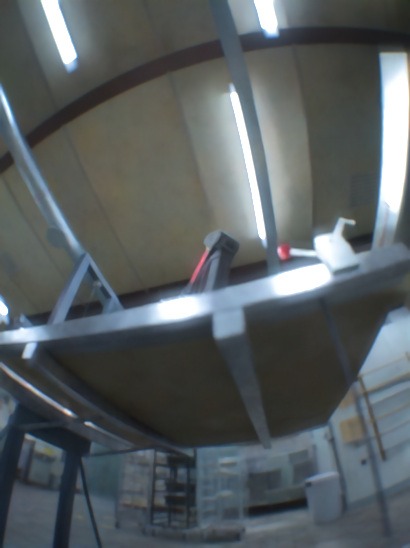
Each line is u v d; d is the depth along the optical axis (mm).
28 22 1152
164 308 452
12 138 1541
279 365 563
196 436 1068
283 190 2475
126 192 2473
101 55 1546
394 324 3057
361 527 928
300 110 1915
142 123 2018
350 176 2300
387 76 992
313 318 445
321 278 387
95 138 2068
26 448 2976
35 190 1891
